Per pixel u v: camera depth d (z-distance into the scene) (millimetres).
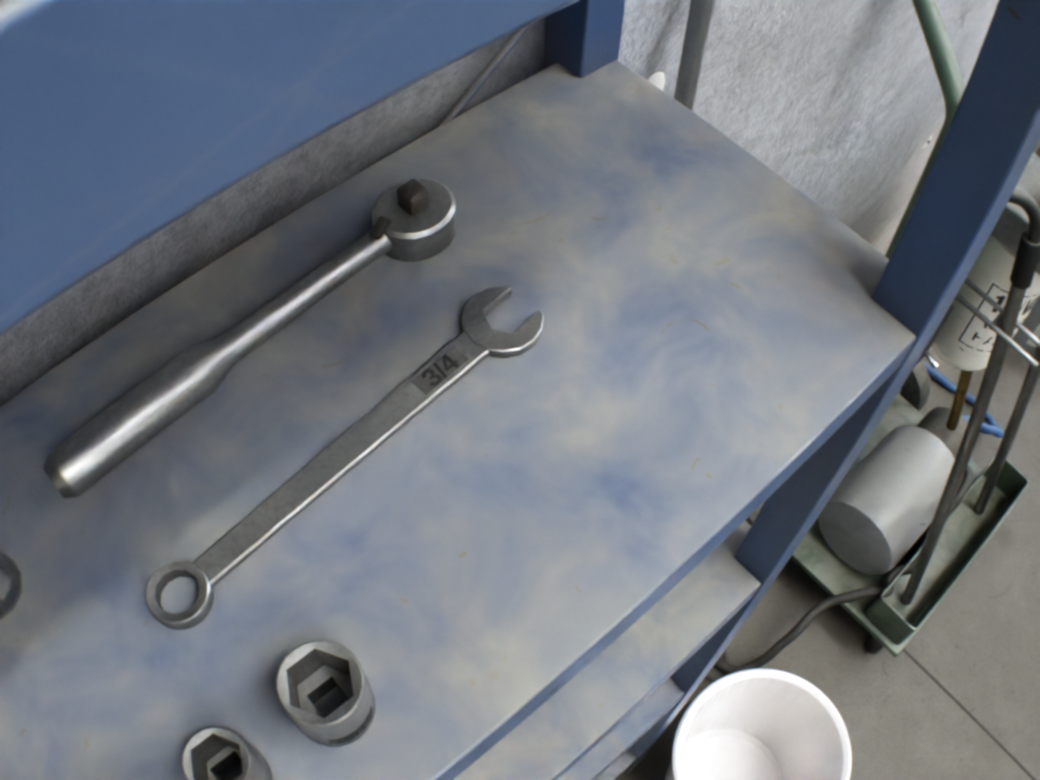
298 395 453
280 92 82
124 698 371
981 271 1150
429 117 579
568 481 432
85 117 69
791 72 903
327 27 81
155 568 404
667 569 410
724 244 510
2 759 351
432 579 406
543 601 401
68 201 73
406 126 570
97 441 410
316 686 364
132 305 507
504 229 511
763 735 1549
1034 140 373
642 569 410
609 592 404
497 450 440
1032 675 1619
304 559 409
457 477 432
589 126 557
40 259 75
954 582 1517
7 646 380
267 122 84
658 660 742
